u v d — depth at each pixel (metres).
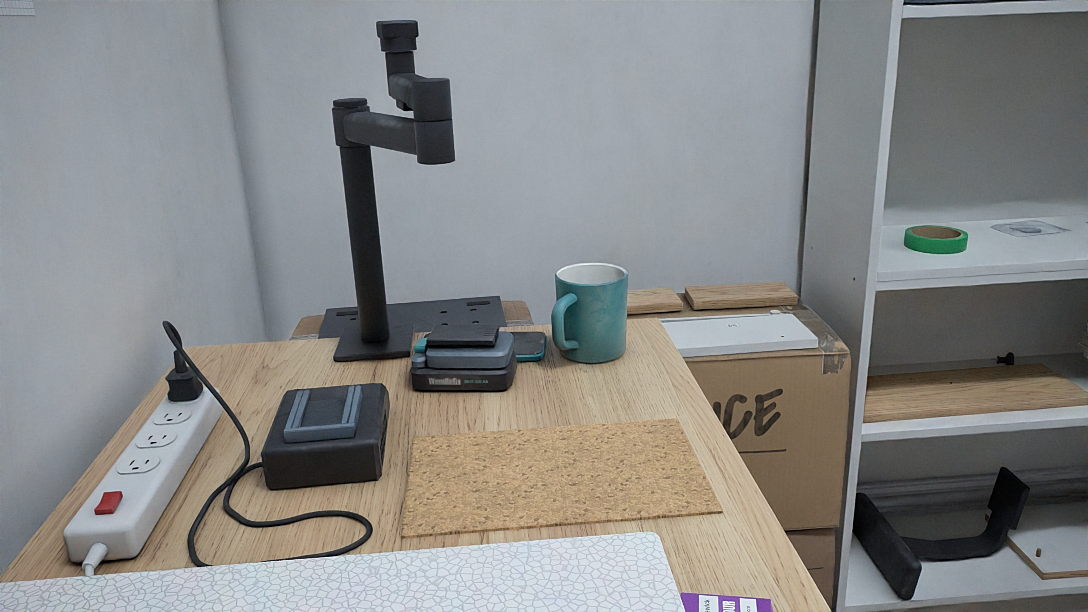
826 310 1.529
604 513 0.709
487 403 0.913
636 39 1.511
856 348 1.413
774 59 1.543
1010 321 1.756
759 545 0.666
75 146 0.899
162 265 1.120
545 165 1.571
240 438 0.858
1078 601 1.648
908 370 1.683
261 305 1.597
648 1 1.492
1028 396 1.526
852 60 1.363
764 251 1.661
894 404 1.515
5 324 0.749
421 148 0.852
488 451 0.812
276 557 0.672
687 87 1.546
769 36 1.529
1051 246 1.456
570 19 1.491
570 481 0.757
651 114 1.557
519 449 0.813
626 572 0.359
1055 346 1.784
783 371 1.315
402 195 1.567
